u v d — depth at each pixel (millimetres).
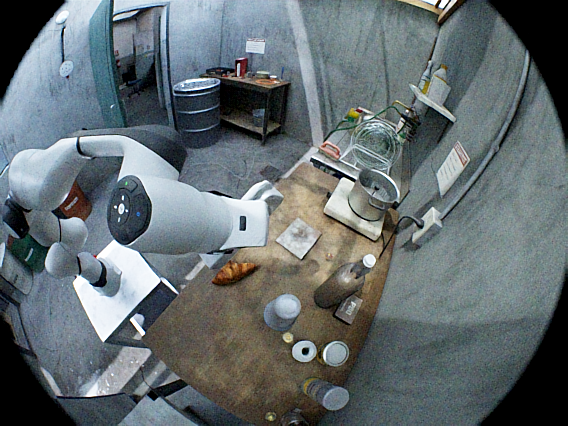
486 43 184
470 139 391
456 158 469
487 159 272
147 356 921
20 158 94
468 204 341
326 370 447
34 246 832
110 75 784
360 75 1817
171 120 2583
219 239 246
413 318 360
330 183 990
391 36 1273
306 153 2709
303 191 925
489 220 236
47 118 765
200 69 2384
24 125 474
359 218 778
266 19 1782
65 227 354
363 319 565
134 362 850
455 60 538
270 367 446
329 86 2122
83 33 556
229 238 263
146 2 898
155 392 274
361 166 1147
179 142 247
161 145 221
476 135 353
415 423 103
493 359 71
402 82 1585
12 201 98
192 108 2036
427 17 832
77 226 413
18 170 91
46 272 944
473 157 360
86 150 189
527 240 107
